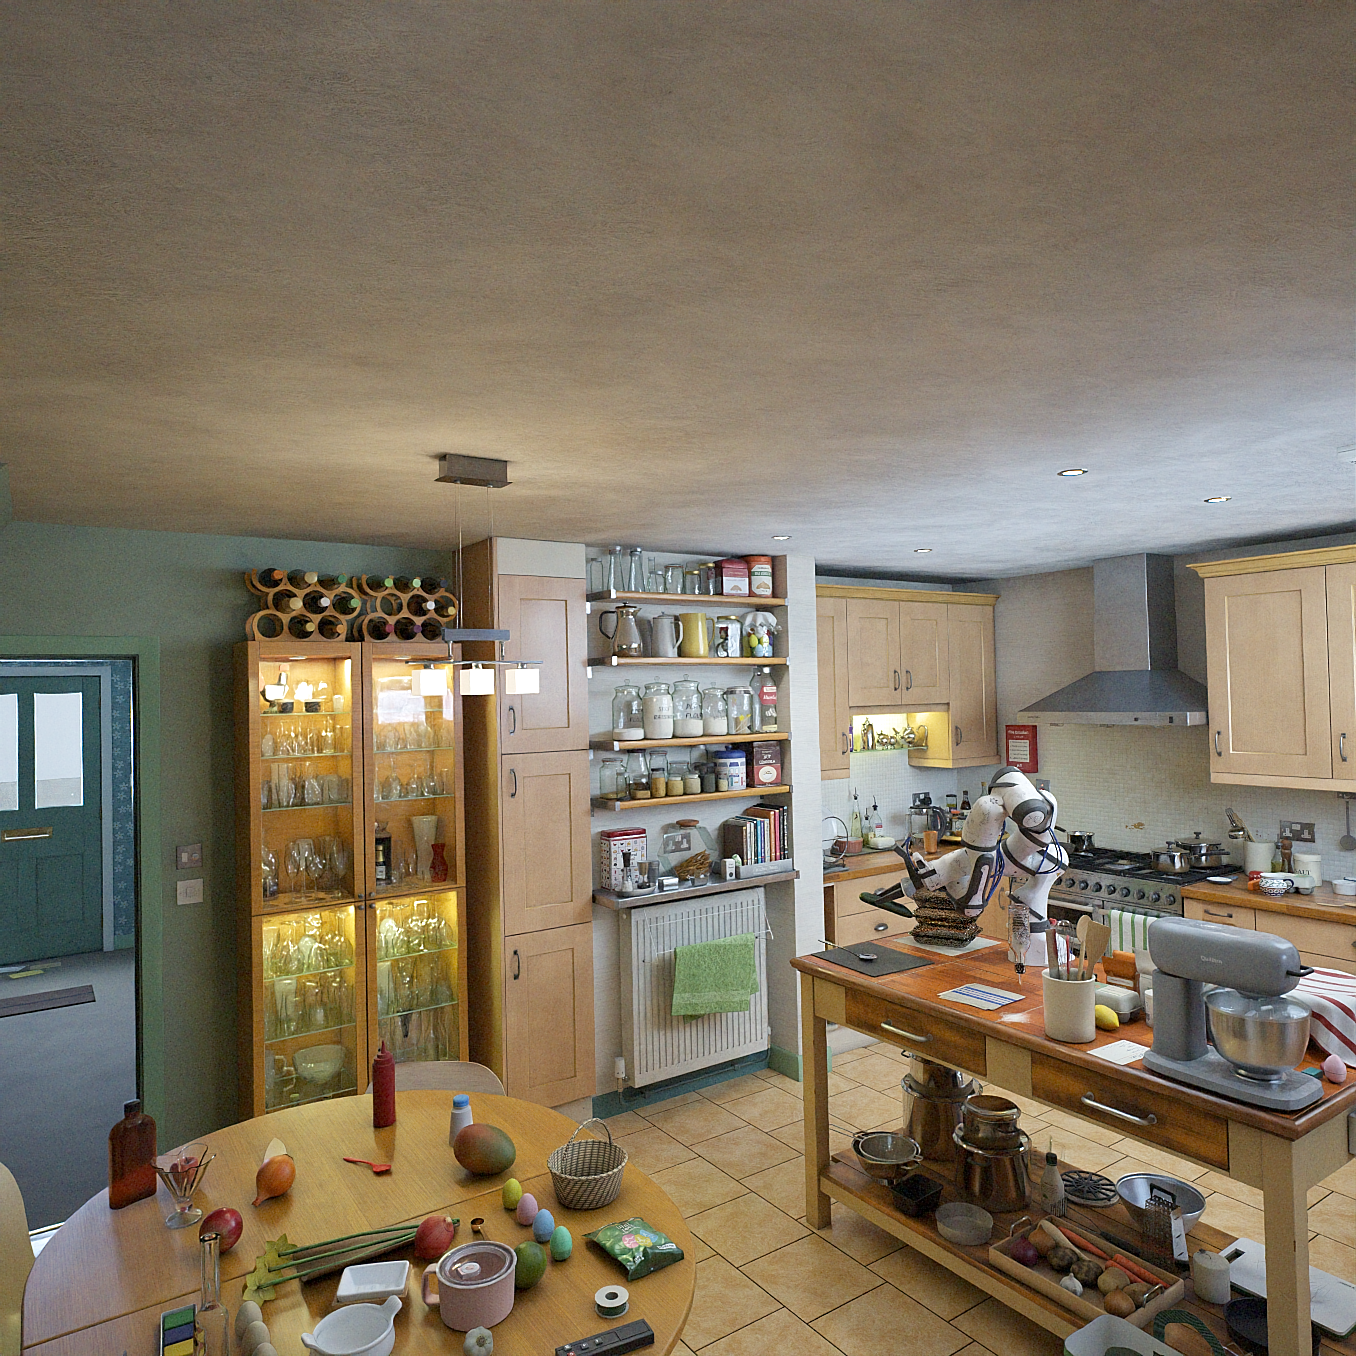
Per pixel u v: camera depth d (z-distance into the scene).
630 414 2.182
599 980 4.115
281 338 1.678
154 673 3.495
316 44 0.927
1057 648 5.414
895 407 2.173
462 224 1.286
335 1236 1.930
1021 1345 2.638
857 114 1.059
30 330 1.618
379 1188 2.114
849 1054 4.756
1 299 1.493
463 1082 2.695
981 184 1.213
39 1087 4.568
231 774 3.647
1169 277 1.505
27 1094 4.489
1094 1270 2.564
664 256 1.394
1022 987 2.912
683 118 1.059
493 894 3.820
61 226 1.269
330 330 1.646
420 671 2.441
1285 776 4.132
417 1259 1.844
